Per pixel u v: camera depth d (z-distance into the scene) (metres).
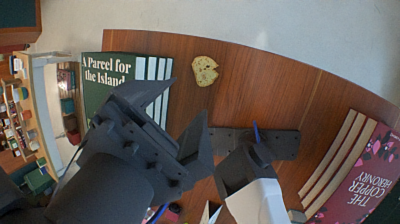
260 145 0.219
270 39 0.858
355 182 0.169
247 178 0.184
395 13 0.396
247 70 0.280
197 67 0.308
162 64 0.296
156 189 0.099
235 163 0.196
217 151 0.343
